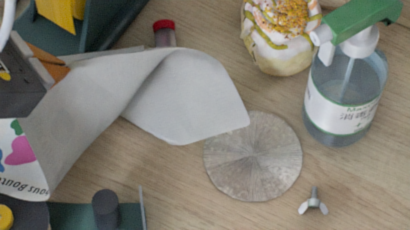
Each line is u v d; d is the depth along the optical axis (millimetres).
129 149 1076
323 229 1041
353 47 935
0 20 1142
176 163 1070
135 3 1132
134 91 995
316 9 1085
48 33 1112
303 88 1112
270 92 1109
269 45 1076
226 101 1043
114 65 967
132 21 1138
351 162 1074
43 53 930
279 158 1071
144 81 1058
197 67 1033
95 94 983
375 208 1052
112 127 1086
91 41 1103
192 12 1151
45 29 1115
